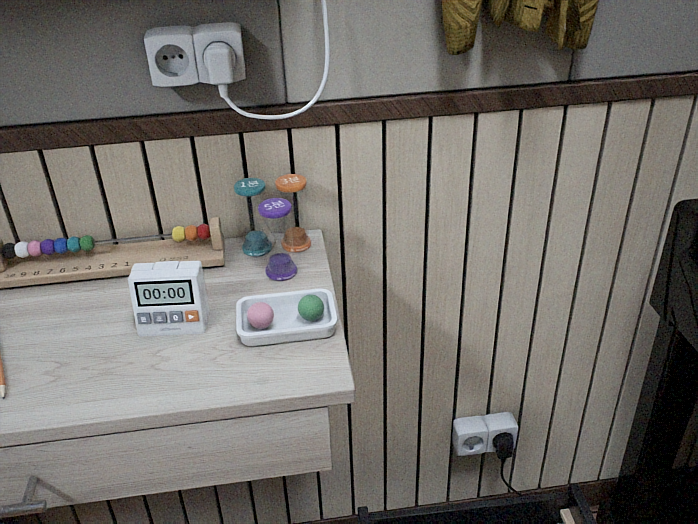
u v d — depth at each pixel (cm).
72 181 92.3
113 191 93.9
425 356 118.6
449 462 136.8
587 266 112.9
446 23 84.6
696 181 106.8
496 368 122.6
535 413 130.5
